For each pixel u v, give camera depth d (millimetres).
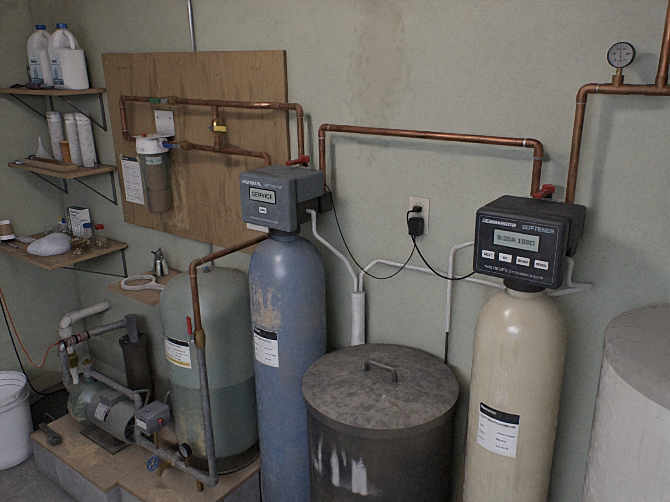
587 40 1403
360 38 1777
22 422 2647
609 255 1508
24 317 3095
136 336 2803
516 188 1609
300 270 1824
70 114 2683
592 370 1619
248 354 2194
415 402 1611
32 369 3185
